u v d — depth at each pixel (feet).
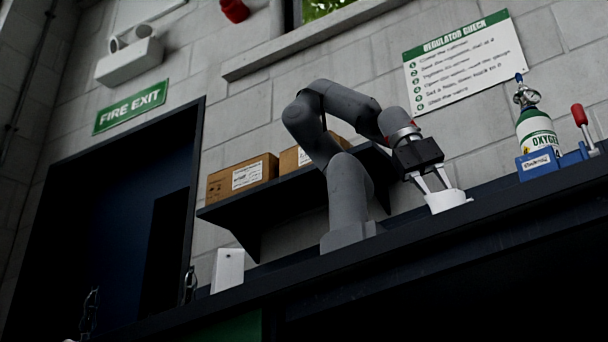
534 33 5.519
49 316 6.720
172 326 2.969
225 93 6.890
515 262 3.324
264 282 2.884
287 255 5.326
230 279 3.251
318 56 6.579
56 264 7.033
